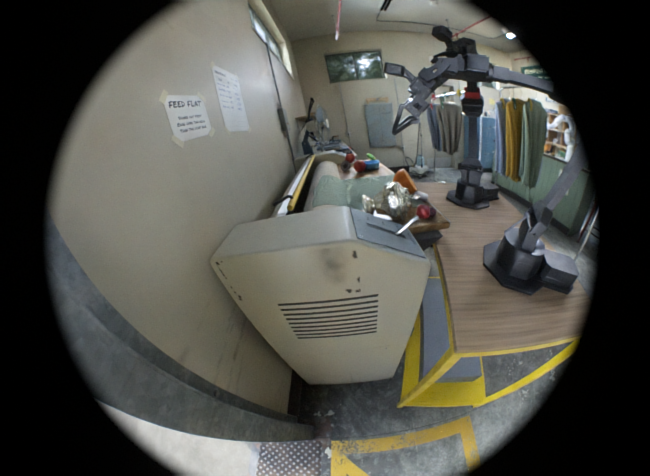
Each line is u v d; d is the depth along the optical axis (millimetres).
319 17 1756
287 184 1383
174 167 351
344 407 763
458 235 499
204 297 414
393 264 353
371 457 494
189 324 340
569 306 174
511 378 548
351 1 1354
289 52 2209
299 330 499
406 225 388
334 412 746
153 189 291
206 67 420
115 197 200
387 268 359
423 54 2414
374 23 1984
